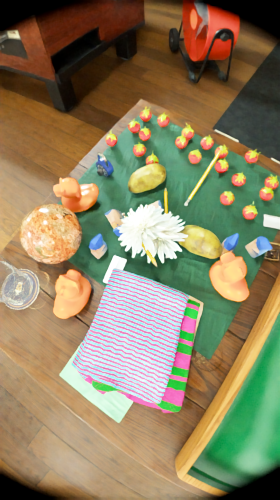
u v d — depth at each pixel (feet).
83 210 1.803
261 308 1.551
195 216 1.797
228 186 1.876
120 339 1.423
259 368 1.372
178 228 1.513
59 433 3.287
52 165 4.964
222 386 1.362
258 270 1.637
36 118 5.510
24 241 1.368
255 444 1.220
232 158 1.973
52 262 1.461
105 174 1.898
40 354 1.514
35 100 5.763
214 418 1.192
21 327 1.578
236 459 1.197
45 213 1.358
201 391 1.399
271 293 1.531
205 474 1.176
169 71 5.923
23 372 3.611
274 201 1.818
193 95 5.544
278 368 1.364
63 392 1.430
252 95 5.494
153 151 2.025
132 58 6.212
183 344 1.421
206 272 1.649
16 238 1.806
